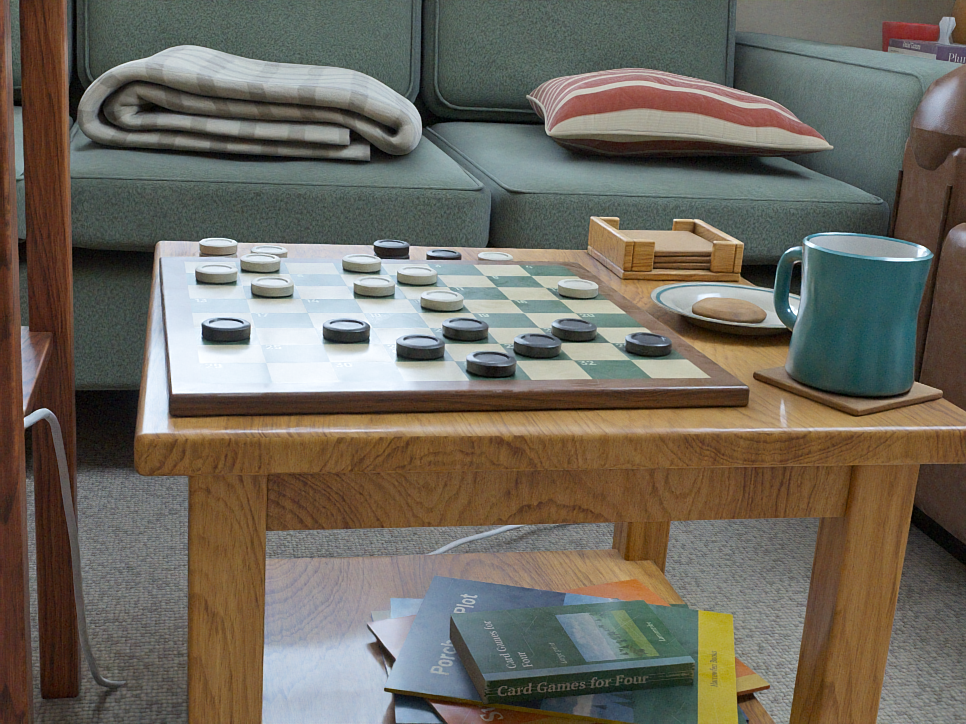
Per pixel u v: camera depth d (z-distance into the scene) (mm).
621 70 2038
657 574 1303
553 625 1108
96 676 1235
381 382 803
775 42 2311
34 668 1307
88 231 1610
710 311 1042
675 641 1097
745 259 1813
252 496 785
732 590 1578
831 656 906
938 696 1371
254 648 813
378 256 1171
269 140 1712
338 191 1661
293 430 753
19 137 1833
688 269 1204
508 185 1758
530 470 826
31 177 1114
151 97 1688
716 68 2359
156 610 1437
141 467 735
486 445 774
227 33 2160
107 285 1663
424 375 822
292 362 830
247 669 817
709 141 1845
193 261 1078
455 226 1704
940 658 1450
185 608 1445
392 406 790
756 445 811
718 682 1078
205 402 762
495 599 1193
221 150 1695
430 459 769
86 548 1571
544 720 1014
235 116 1705
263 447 746
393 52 2227
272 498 796
